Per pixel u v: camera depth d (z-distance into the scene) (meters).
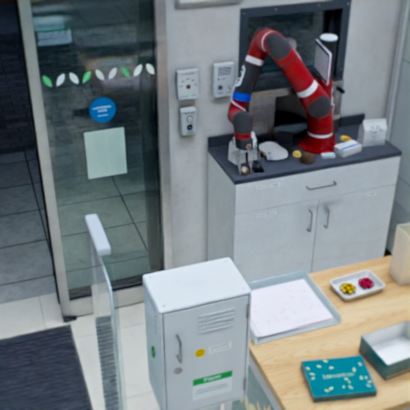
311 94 3.128
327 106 3.188
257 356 2.243
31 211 4.728
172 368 1.931
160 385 1.981
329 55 3.173
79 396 3.223
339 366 2.162
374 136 3.523
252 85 3.221
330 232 3.610
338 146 3.458
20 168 5.297
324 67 3.264
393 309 2.451
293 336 2.327
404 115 3.718
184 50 3.237
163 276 1.946
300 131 3.647
